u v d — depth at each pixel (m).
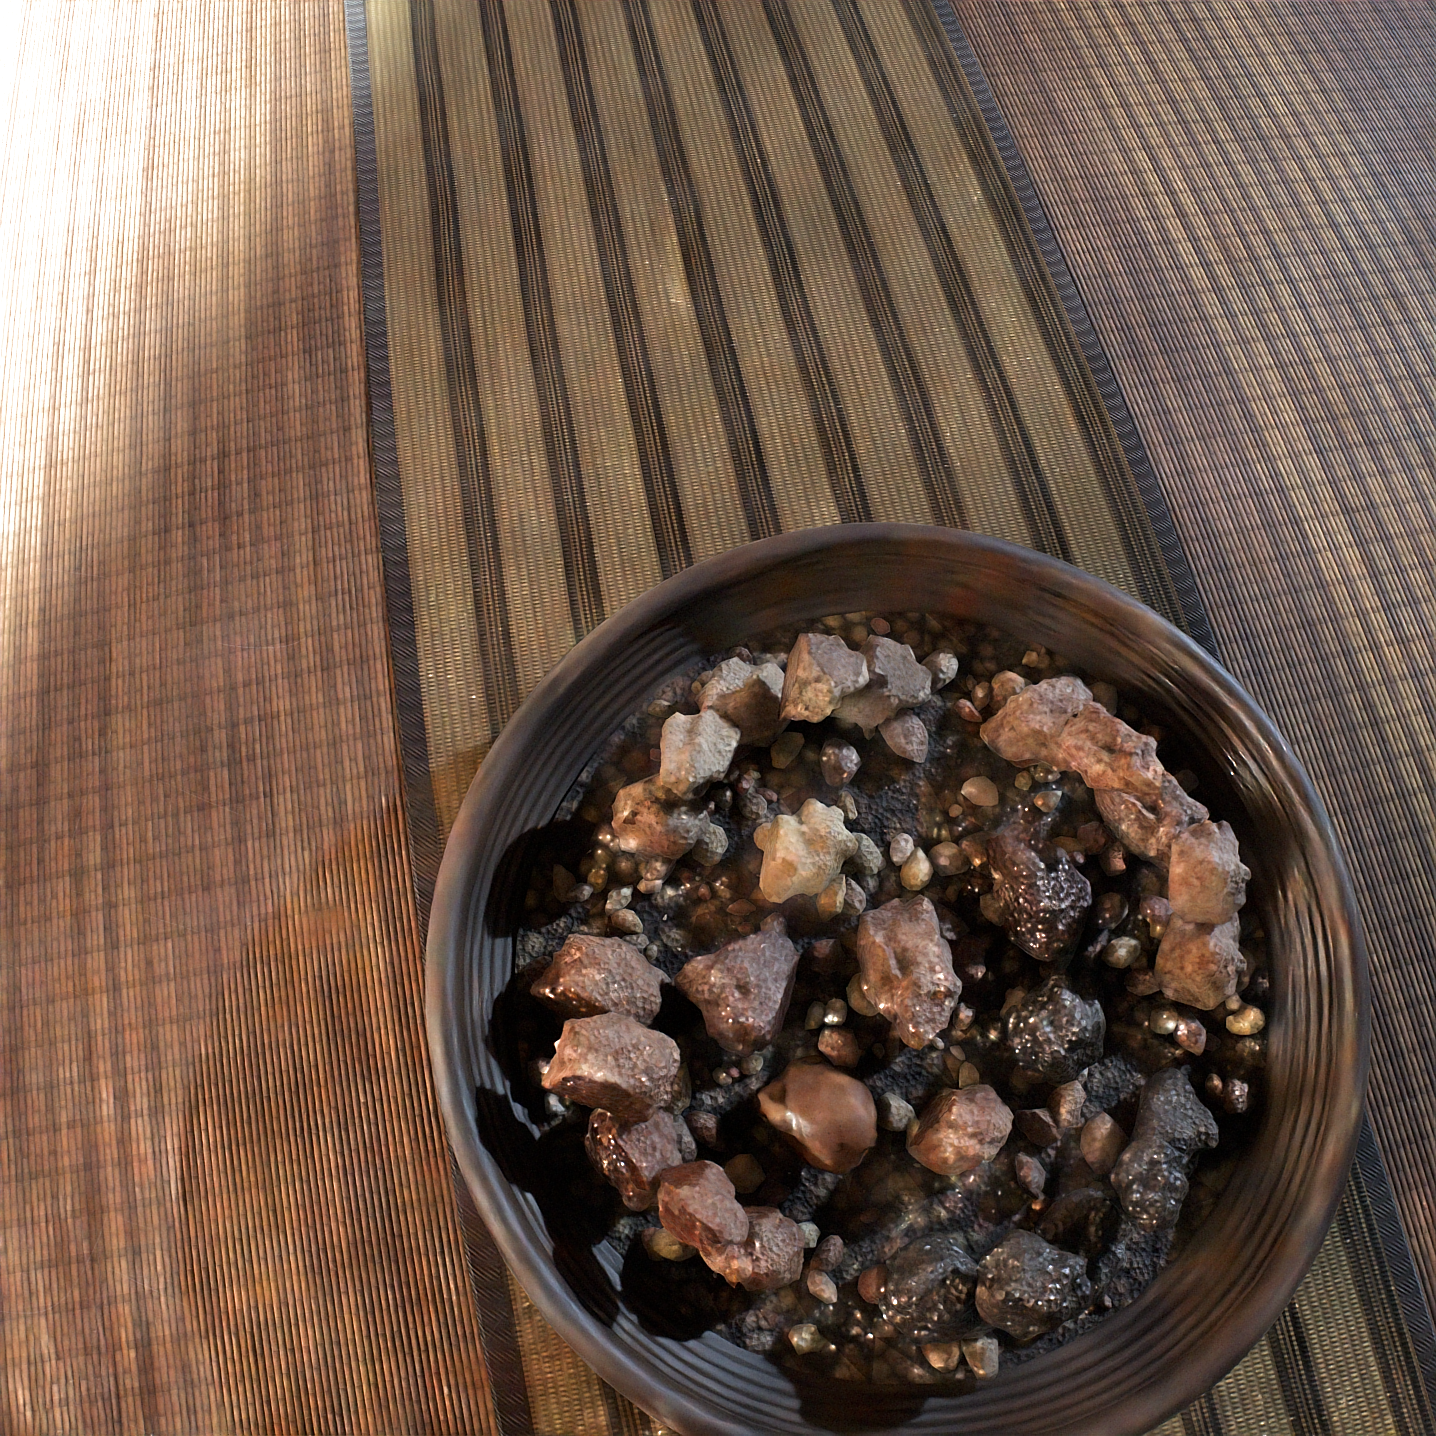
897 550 0.548
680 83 0.752
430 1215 0.509
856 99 0.749
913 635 0.570
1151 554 0.631
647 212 0.709
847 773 0.531
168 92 0.753
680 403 0.658
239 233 0.706
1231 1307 0.439
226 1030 0.535
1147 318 0.694
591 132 0.734
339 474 0.643
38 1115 0.517
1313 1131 0.469
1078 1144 0.490
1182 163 0.744
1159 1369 0.433
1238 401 0.675
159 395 0.661
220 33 0.775
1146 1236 0.477
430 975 0.468
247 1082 0.527
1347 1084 0.459
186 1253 0.498
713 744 0.491
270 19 0.780
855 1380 0.455
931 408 0.661
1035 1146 0.490
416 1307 0.494
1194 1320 0.447
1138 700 0.560
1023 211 0.717
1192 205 0.730
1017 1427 0.428
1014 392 0.666
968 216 0.714
